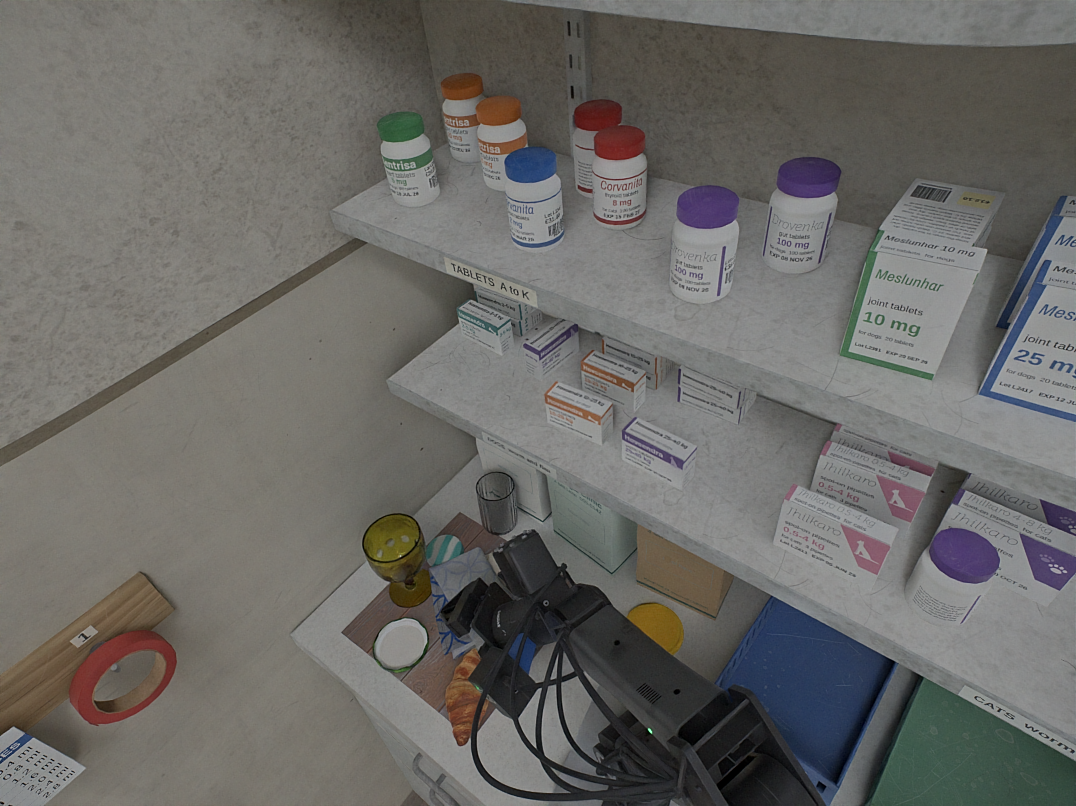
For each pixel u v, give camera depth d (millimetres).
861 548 650
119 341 723
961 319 560
